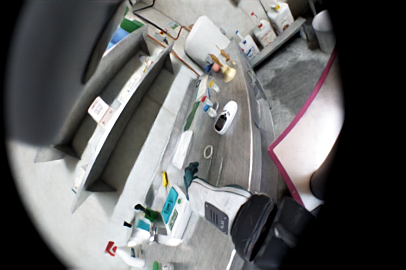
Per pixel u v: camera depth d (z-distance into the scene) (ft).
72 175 0.954
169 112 2.491
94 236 0.631
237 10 2.710
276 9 1.281
